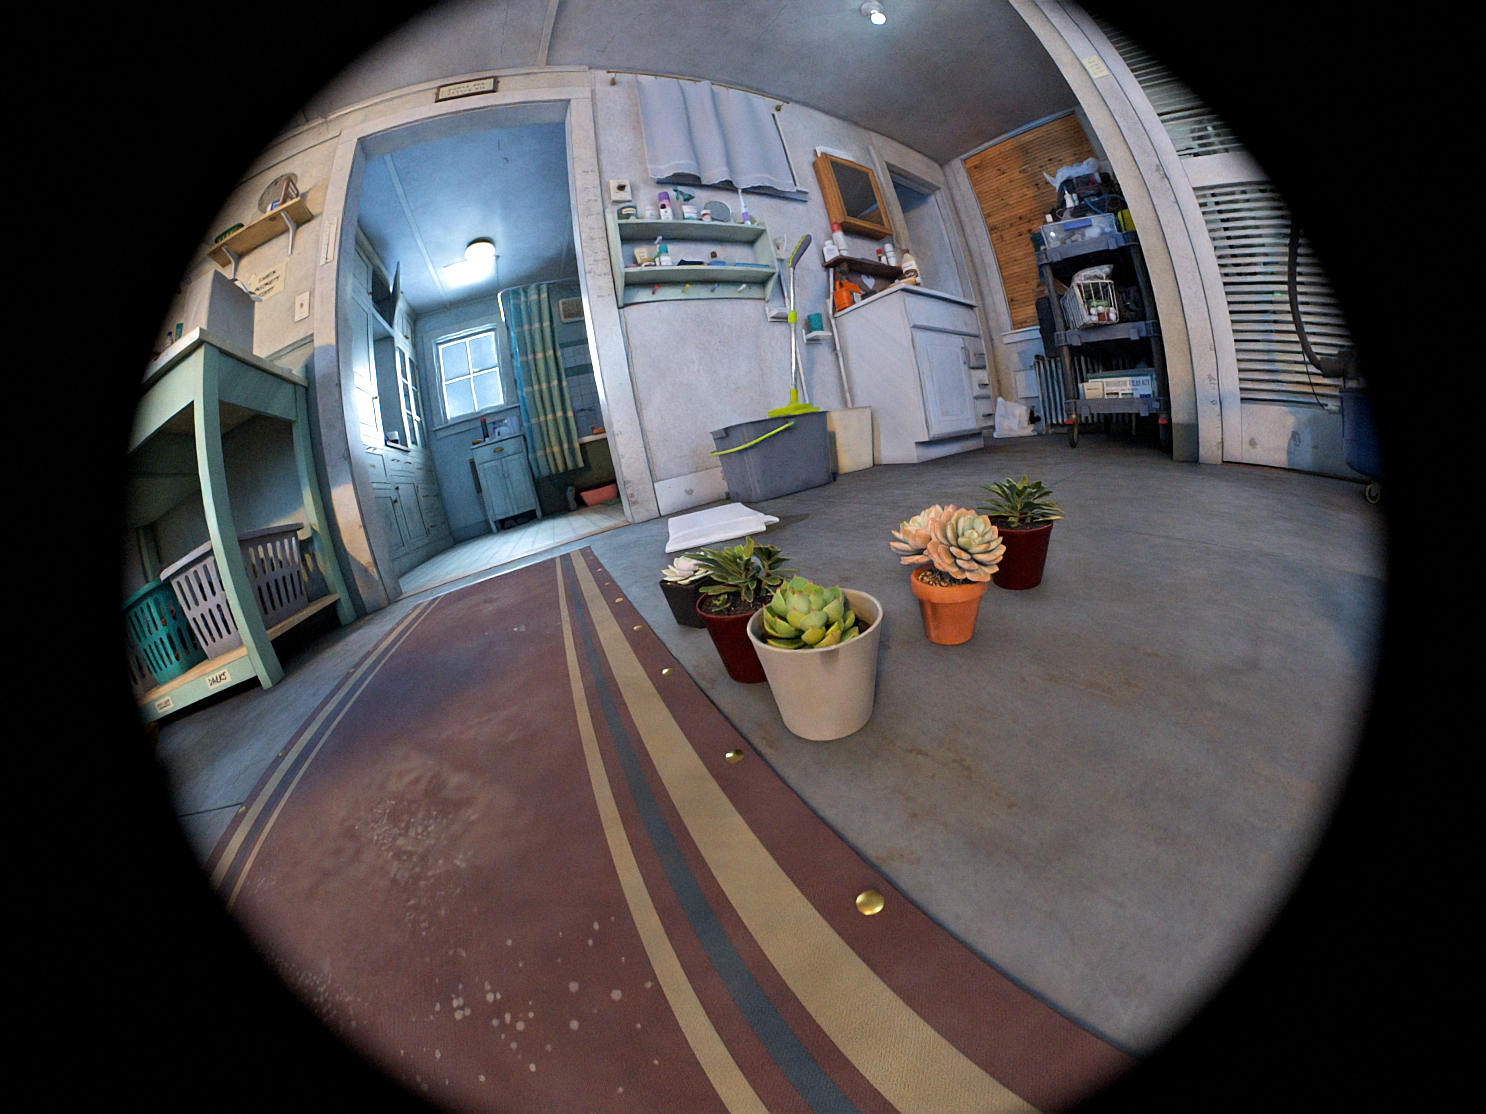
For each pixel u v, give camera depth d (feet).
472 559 5.403
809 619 0.758
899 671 1.006
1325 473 1.120
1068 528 1.700
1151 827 0.342
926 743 0.736
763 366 5.371
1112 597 1.009
